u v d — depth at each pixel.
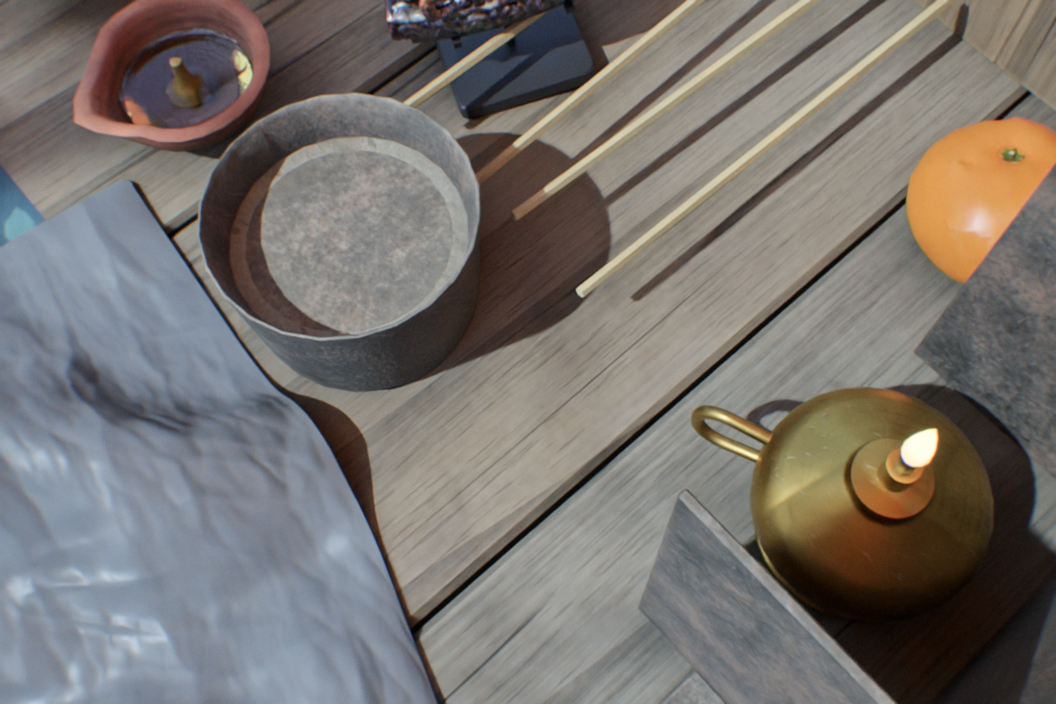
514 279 0.449
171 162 0.472
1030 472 0.416
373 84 0.489
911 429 0.362
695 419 0.380
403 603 0.399
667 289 0.447
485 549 0.407
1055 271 0.339
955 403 0.427
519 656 0.392
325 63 0.491
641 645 0.393
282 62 0.491
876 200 0.461
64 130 0.479
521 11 0.444
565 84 0.477
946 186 0.417
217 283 0.377
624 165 0.469
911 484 0.343
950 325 0.402
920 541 0.347
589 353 0.436
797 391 0.429
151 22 0.469
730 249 0.453
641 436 0.425
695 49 0.492
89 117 0.444
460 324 0.419
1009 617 0.395
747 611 0.279
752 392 0.429
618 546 0.407
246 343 0.439
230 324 0.443
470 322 0.436
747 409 0.427
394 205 0.411
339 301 0.396
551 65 0.476
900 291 0.445
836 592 0.350
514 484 0.416
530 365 0.435
